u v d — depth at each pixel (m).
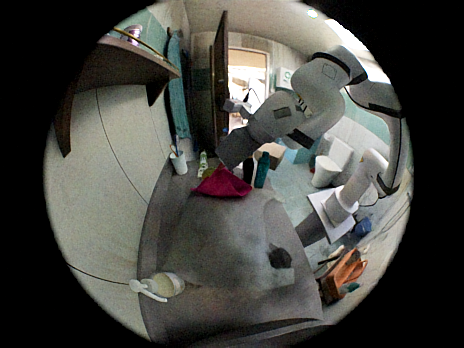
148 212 0.250
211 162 0.556
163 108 0.414
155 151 0.361
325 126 0.121
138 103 0.215
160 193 0.342
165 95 0.413
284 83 1.309
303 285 0.129
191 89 1.191
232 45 0.885
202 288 0.157
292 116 0.146
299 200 1.212
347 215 0.191
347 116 0.793
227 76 0.621
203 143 2.030
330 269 0.275
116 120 0.139
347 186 0.204
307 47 0.577
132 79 0.121
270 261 0.211
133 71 0.087
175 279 0.139
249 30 0.587
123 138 0.177
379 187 0.068
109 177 0.131
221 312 0.102
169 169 0.457
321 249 0.668
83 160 0.060
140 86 0.196
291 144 0.178
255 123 0.192
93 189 0.083
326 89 0.086
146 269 0.139
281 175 1.596
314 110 0.133
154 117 0.337
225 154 0.240
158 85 0.241
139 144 0.253
